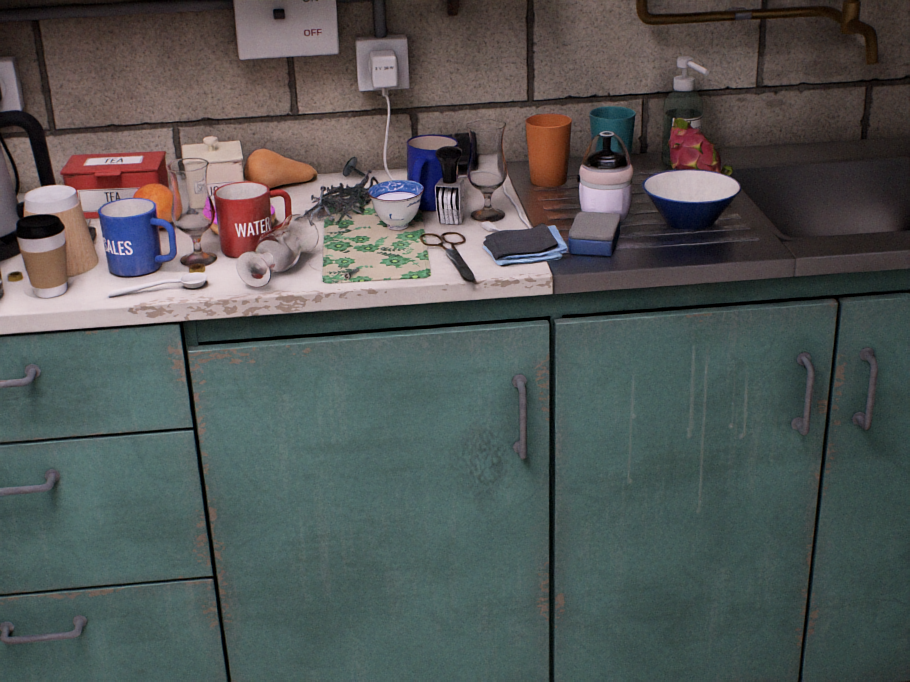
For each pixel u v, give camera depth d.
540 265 1.914
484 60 2.252
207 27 2.178
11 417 1.889
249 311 1.854
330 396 1.931
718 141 2.361
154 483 1.961
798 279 1.955
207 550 2.021
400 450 1.983
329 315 1.898
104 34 2.165
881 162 2.291
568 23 2.241
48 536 1.980
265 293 1.854
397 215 2.018
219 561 2.032
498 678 2.189
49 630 2.052
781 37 2.292
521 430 1.946
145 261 1.913
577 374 1.960
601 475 2.041
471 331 1.911
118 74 2.195
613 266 1.903
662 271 1.897
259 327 1.894
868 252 1.923
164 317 1.844
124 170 2.101
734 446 2.045
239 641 2.100
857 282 1.968
